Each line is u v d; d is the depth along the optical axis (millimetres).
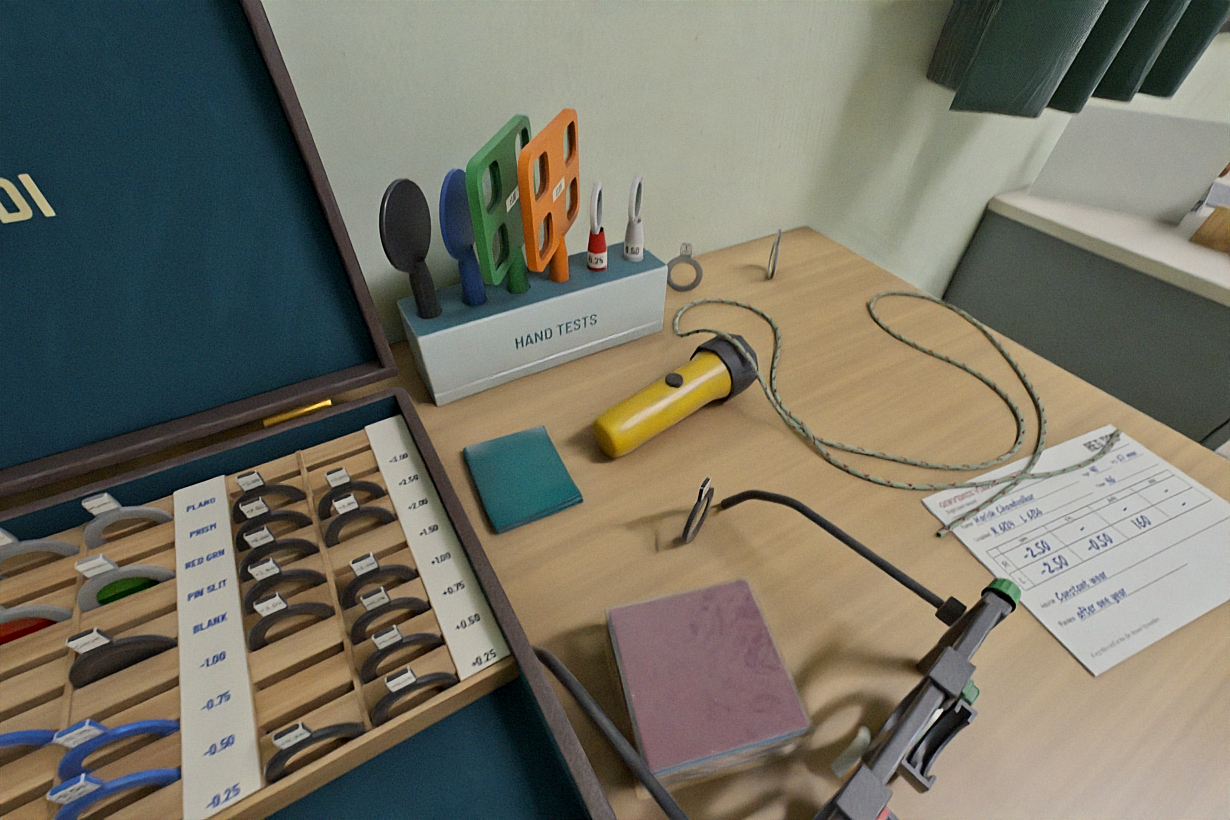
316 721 234
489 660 253
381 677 248
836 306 533
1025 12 452
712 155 526
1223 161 731
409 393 427
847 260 600
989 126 732
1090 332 806
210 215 288
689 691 238
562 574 321
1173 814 245
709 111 493
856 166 644
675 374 389
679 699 236
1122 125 755
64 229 264
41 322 275
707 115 495
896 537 345
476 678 249
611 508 355
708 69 466
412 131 380
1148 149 758
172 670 247
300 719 235
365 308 334
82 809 201
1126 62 526
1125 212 811
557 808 231
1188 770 257
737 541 340
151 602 270
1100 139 775
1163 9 493
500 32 369
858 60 544
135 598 271
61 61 239
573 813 230
